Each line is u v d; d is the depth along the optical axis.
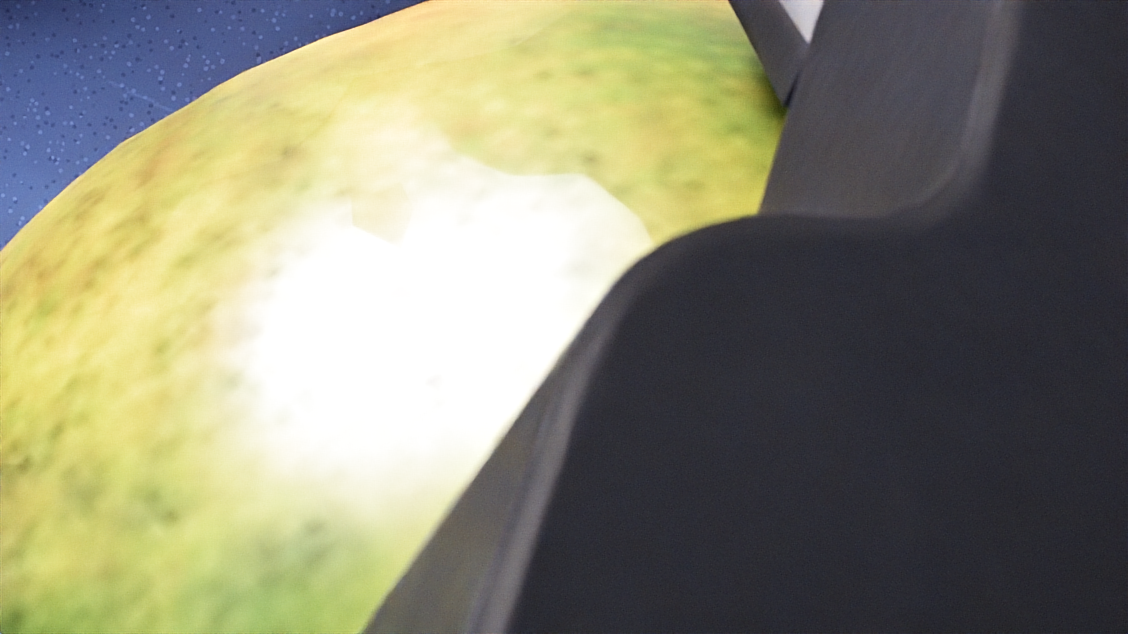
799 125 0.055
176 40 0.341
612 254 0.089
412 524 0.084
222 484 0.087
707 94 0.095
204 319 0.091
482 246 0.090
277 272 0.091
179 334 0.091
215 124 0.100
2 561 0.089
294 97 0.099
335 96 0.098
